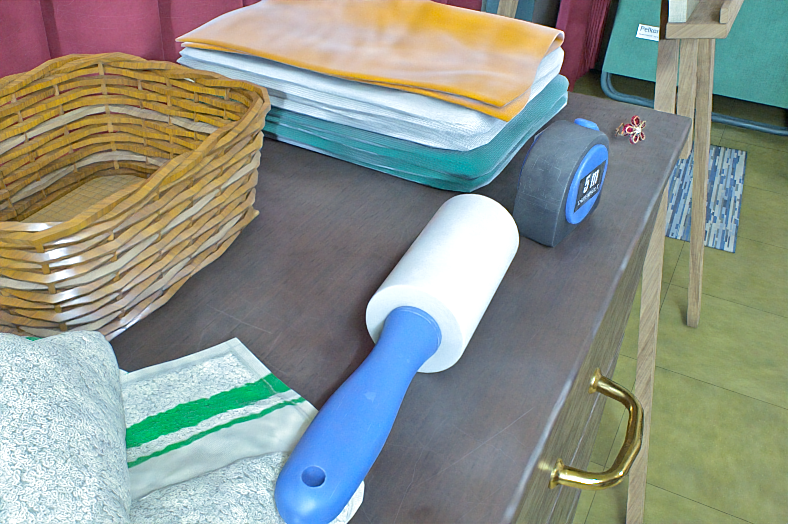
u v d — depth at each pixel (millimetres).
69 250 341
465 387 380
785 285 1744
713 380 1467
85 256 349
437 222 417
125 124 523
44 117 487
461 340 366
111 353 326
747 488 1253
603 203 542
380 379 331
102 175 531
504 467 339
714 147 2336
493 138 558
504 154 557
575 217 490
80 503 234
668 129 654
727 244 1873
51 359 285
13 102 467
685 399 1420
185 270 431
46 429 255
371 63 572
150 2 705
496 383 384
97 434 266
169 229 399
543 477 450
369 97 540
